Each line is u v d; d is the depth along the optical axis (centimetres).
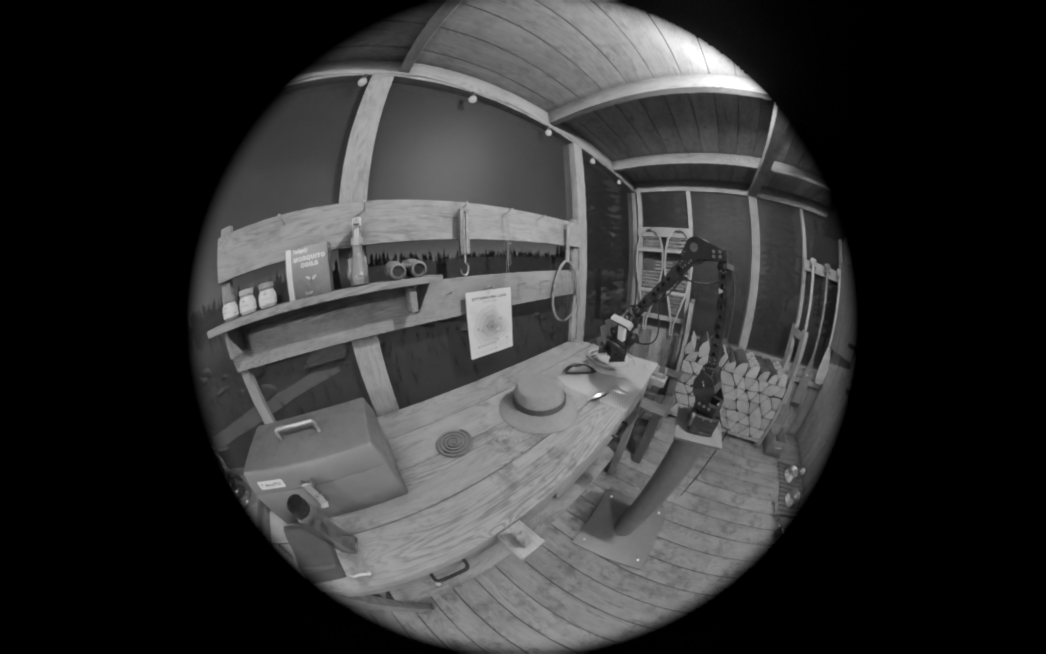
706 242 38.2
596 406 66.0
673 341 178.5
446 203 57.1
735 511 43.8
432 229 56.6
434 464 43.0
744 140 37.3
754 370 91.3
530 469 43.4
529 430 56.3
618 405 64.9
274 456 14.0
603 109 67.5
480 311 71.9
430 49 22.5
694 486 81.5
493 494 36.2
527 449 50.0
